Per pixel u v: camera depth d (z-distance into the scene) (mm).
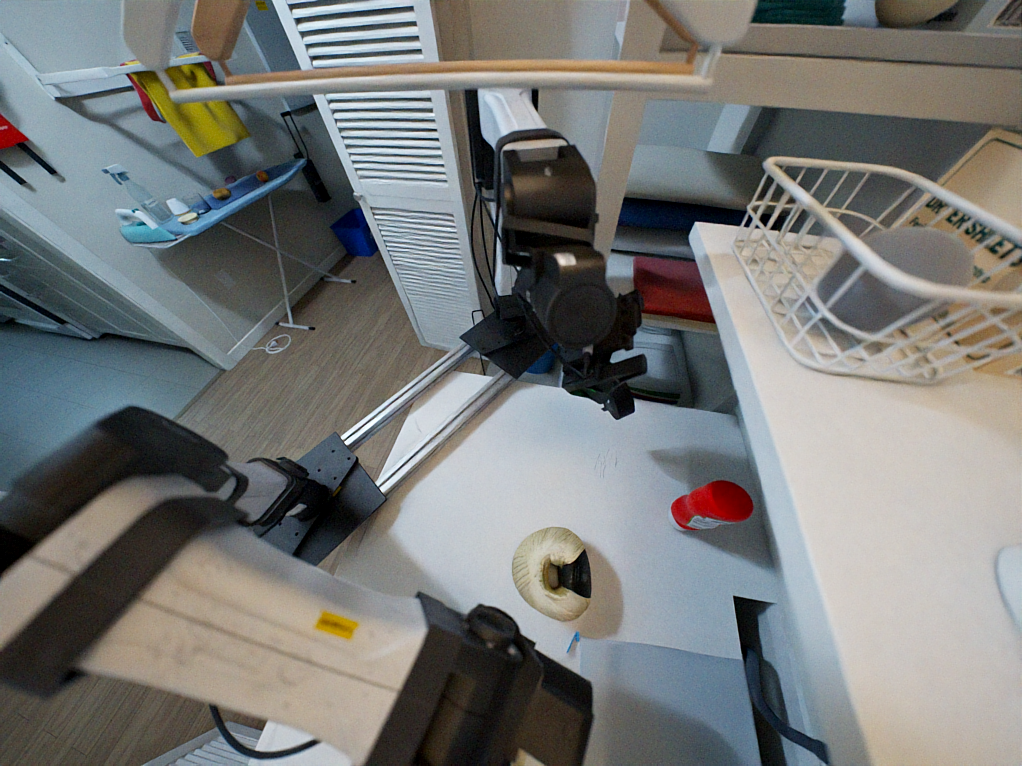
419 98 824
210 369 1874
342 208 2598
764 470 157
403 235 1246
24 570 84
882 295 158
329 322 2130
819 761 305
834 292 180
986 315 159
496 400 627
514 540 463
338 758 315
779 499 143
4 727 862
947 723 87
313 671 116
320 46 775
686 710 335
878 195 349
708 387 729
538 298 221
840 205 404
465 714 140
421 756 130
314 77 223
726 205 495
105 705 905
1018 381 172
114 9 1118
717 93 239
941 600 107
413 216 1166
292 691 110
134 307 1395
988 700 90
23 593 83
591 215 237
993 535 120
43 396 1757
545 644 381
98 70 912
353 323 2115
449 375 670
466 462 545
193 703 917
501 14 773
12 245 1250
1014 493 131
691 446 553
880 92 215
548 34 788
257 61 1689
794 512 132
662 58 229
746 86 231
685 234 588
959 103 208
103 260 1232
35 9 943
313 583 139
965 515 126
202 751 744
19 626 81
